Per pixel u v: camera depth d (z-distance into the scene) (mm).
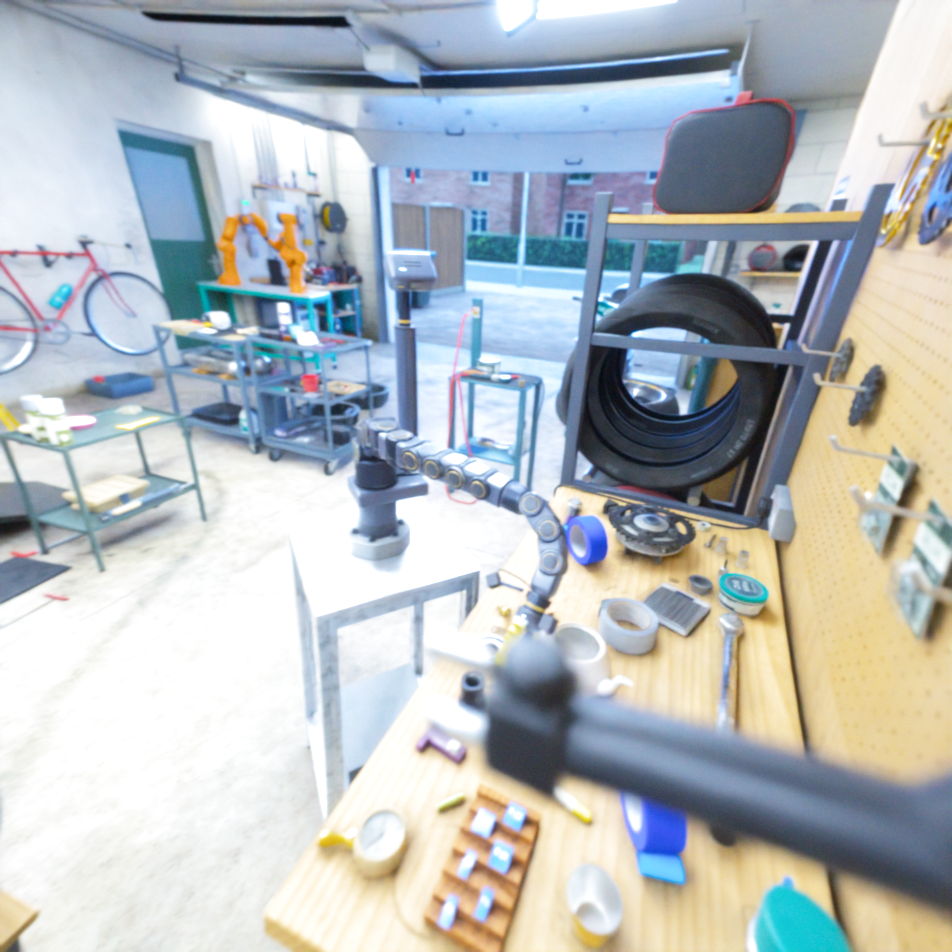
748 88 4555
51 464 3604
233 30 3916
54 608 2403
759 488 2082
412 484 1317
